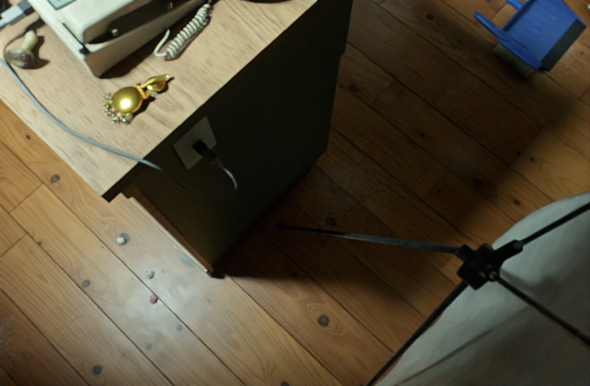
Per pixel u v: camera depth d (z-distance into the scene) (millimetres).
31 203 1658
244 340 1529
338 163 1688
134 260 1601
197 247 1274
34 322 1550
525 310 858
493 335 882
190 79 746
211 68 751
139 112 731
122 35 713
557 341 619
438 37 1822
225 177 1079
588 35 1818
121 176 704
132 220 1639
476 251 708
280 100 1014
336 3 897
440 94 1757
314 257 1598
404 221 1629
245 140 1019
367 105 1747
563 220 566
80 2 682
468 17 1844
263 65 847
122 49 731
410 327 1535
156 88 731
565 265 792
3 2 775
